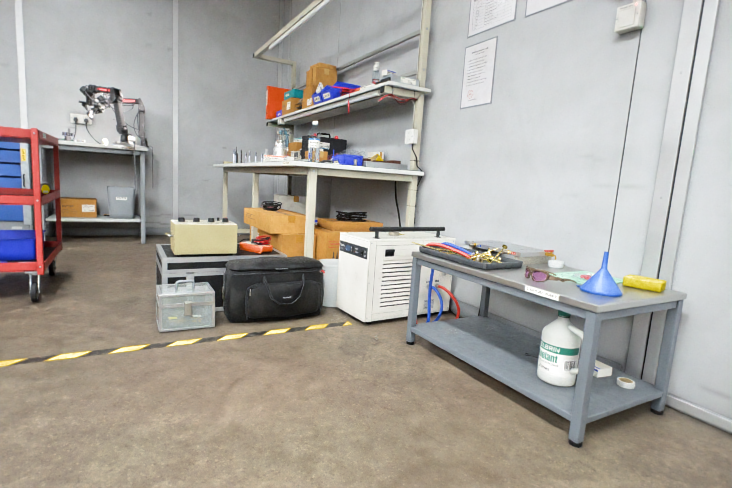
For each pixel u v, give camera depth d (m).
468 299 2.355
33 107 3.986
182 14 4.457
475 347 1.702
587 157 1.739
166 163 4.604
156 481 0.974
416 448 1.160
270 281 2.082
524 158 2.012
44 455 1.036
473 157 2.304
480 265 1.552
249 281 2.028
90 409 1.245
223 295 2.063
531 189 1.981
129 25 4.248
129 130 4.390
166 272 2.051
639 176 1.565
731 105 1.325
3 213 3.519
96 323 1.930
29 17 3.872
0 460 1.008
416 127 2.606
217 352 1.701
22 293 2.299
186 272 2.093
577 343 1.380
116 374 1.466
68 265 3.005
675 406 1.465
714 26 1.353
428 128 2.638
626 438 1.274
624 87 1.607
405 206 2.866
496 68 2.153
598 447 1.218
